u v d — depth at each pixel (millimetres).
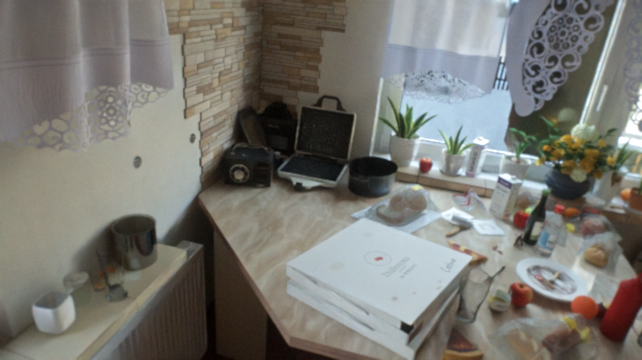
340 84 2318
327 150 2369
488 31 1966
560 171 2140
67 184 1197
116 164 1386
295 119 2390
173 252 1521
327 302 1296
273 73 2378
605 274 1658
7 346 1071
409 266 1384
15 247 1063
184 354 1839
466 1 1902
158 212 1682
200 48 1729
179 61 1624
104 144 1314
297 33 2261
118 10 1083
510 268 1640
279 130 2389
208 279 2267
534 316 1393
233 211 1845
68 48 942
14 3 848
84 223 1292
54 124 1113
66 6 914
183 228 1902
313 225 1801
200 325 1943
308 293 1327
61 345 1096
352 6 2151
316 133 2369
